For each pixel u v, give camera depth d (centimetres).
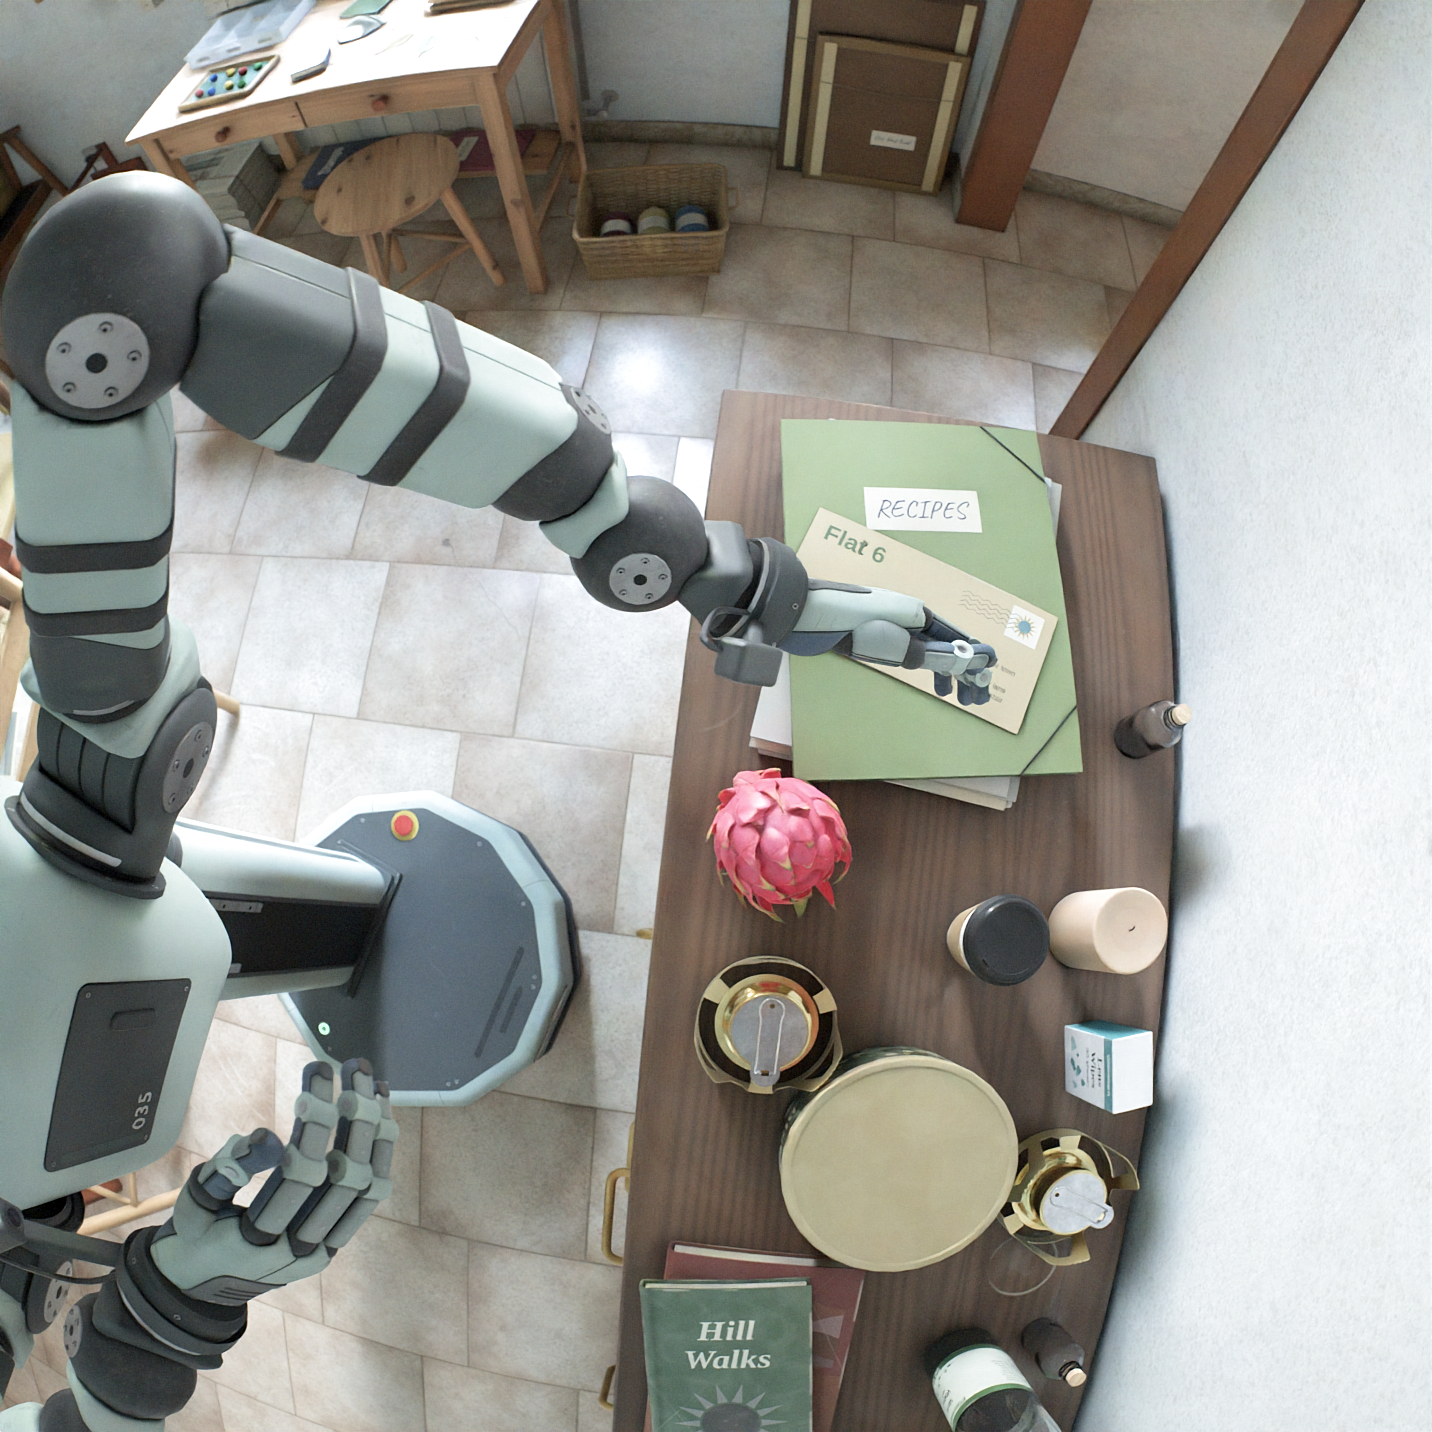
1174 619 77.0
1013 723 67.2
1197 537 72.6
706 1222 61.1
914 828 69.4
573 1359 128.2
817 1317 56.8
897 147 179.1
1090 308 186.4
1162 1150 62.1
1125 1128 63.7
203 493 166.8
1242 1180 48.9
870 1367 57.9
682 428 172.7
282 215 188.4
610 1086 142.8
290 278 24.4
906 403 176.3
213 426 171.1
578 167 184.1
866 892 68.1
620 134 191.8
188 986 45.9
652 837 153.6
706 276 183.0
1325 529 51.5
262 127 119.0
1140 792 70.7
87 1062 35.4
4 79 116.0
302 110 116.8
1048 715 67.6
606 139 193.7
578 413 36.7
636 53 163.7
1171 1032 66.1
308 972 104.4
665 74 170.9
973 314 183.4
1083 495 77.2
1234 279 62.5
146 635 31.3
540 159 170.6
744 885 61.3
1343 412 48.2
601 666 160.5
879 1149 56.3
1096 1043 59.0
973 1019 65.9
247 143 179.4
